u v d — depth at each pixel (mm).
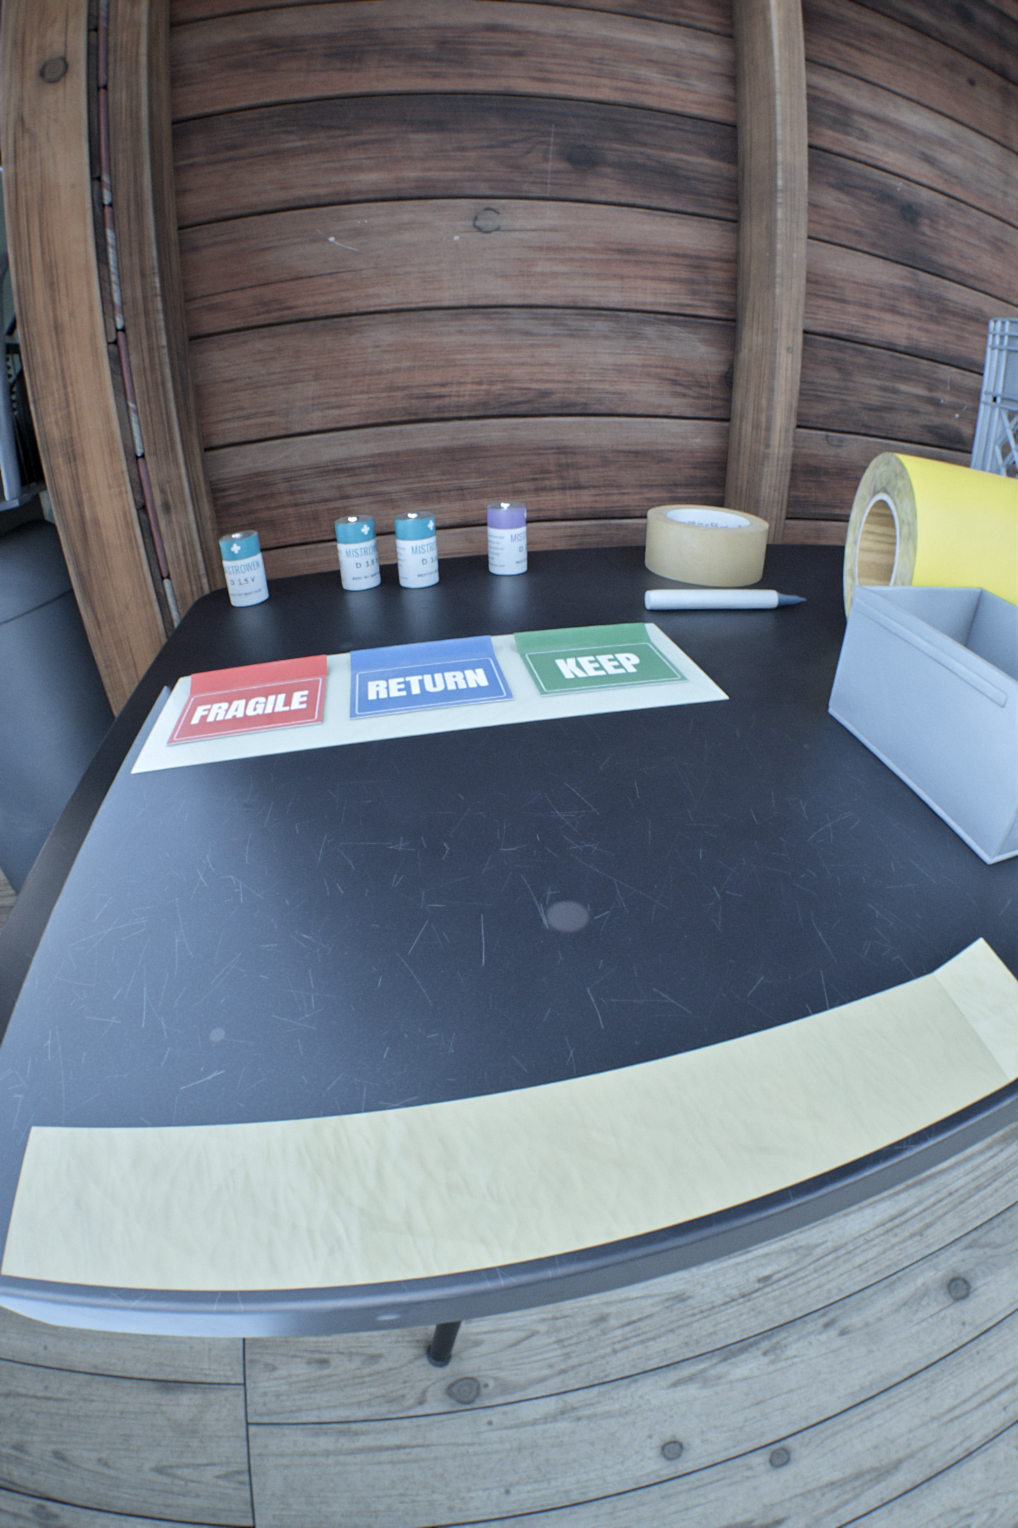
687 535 500
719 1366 550
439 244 517
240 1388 528
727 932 212
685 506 574
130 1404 482
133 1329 127
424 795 284
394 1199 141
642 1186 142
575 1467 463
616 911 224
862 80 419
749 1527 373
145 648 613
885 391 669
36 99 277
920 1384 471
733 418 662
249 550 489
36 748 784
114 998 191
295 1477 442
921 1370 489
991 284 581
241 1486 422
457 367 596
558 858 248
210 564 607
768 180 456
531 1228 134
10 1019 179
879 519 390
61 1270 113
